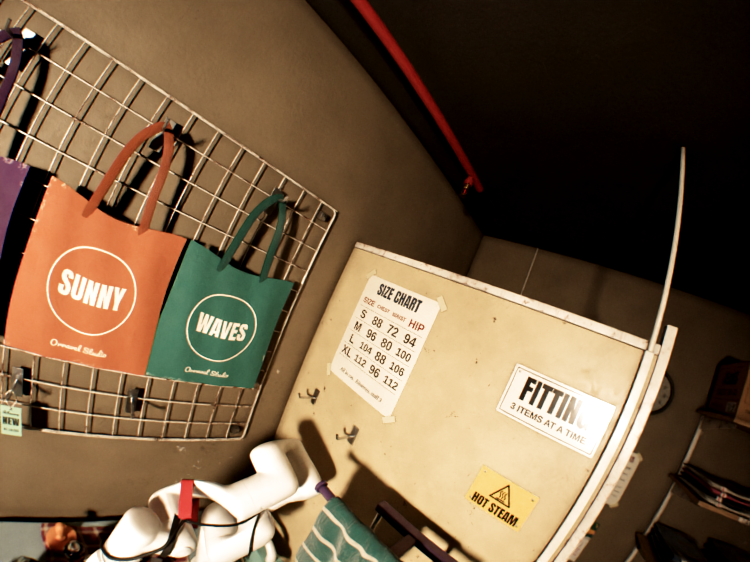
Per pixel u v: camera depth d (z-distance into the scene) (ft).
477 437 1.887
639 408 1.373
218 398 2.371
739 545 1.653
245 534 1.470
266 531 1.576
